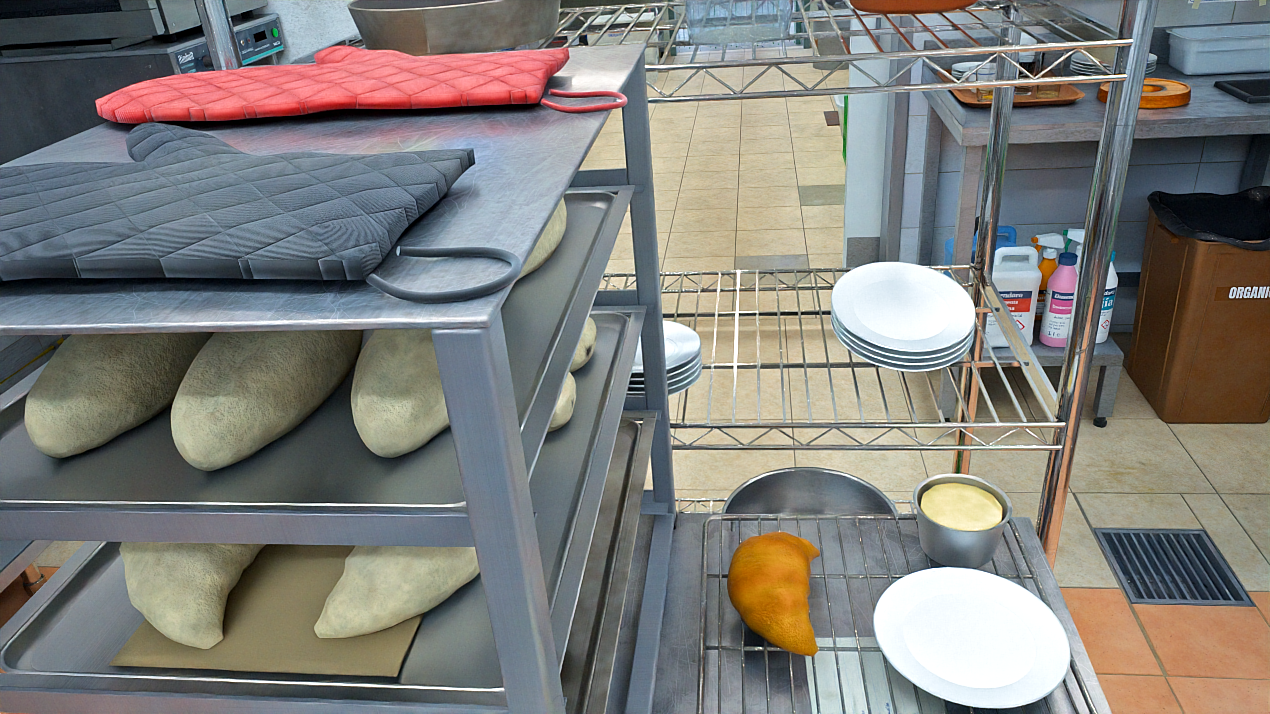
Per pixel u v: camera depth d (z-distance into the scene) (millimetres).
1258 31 2463
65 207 367
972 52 726
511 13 859
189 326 300
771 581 752
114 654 480
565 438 632
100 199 371
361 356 441
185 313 307
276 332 456
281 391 441
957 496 829
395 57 632
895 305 1060
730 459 2508
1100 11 2526
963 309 1029
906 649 723
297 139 516
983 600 765
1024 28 780
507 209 379
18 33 2254
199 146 442
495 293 303
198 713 427
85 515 373
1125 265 2865
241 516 364
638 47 700
